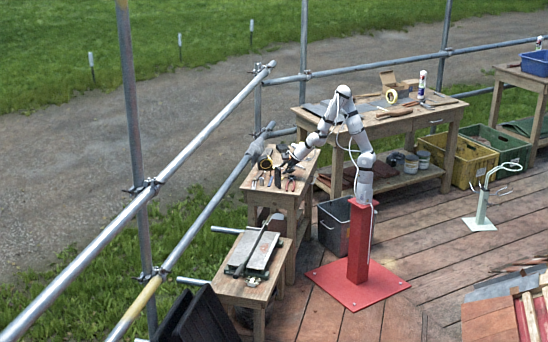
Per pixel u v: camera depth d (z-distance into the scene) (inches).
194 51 763.87
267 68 172.60
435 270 163.49
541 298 113.81
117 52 758.05
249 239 141.68
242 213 391.35
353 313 146.77
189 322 120.36
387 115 178.09
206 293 127.56
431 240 176.95
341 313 146.76
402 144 492.72
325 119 141.07
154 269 112.55
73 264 83.02
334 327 142.10
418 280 159.07
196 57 734.92
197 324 122.57
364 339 138.41
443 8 1026.12
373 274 160.57
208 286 127.01
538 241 176.59
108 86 631.25
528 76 211.17
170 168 111.72
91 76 663.85
